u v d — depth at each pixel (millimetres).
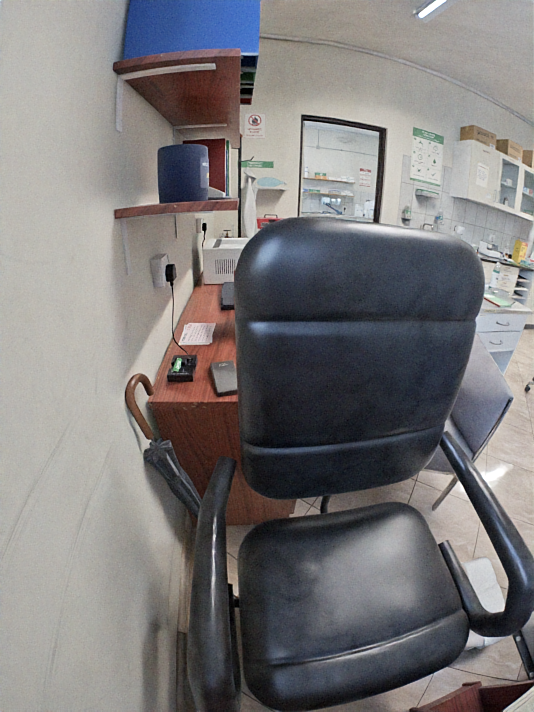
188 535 936
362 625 353
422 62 1676
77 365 375
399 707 313
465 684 303
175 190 538
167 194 545
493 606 475
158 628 451
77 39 206
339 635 339
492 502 416
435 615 337
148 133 610
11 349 230
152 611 456
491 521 389
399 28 1230
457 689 302
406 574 440
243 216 1988
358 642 322
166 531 714
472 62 1344
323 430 470
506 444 1329
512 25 630
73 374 362
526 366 2117
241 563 518
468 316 425
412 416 485
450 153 2264
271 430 465
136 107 495
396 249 370
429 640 290
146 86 448
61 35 171
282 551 520
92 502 359
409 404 472
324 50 1739
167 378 731
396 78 1873
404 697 345
